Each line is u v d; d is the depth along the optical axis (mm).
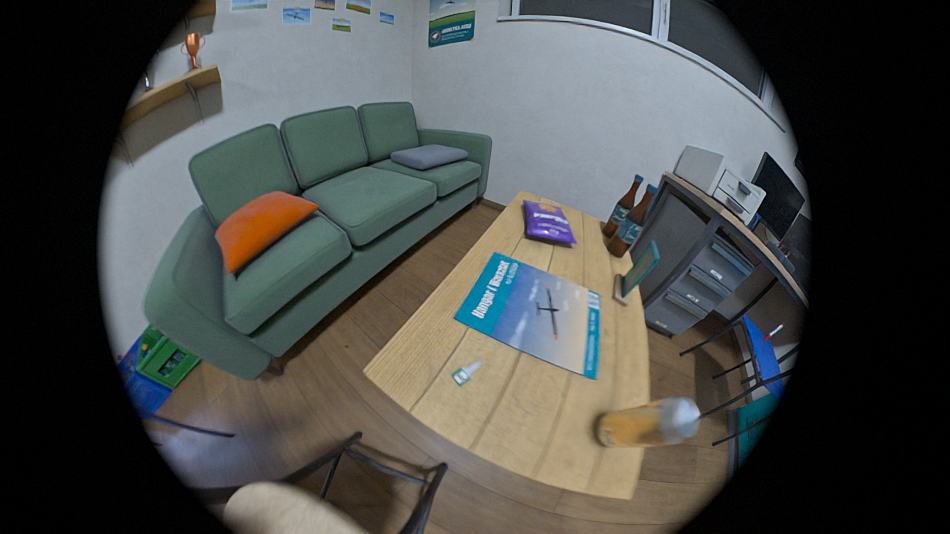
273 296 348
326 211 621
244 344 289
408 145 1187
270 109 533
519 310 326
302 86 606
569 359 248
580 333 283
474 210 1471
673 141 490
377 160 1063
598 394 196
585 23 395
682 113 372
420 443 392
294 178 677
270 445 242
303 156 661
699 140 368
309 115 615
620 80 510
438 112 1268
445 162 968
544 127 940
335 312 730
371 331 686
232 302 267
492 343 281
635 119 583
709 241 304
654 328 645
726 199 249
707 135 315
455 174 935
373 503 209
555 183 1108
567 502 192
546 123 917
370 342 649
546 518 164
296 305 447
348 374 537
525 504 220
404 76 1111
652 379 452
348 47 653
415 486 278
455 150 1027
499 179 1342
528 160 1130
